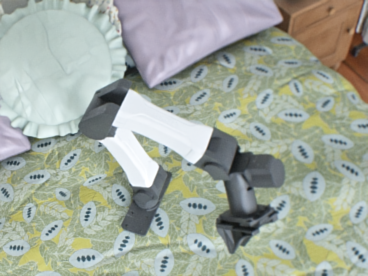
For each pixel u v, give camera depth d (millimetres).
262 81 1327
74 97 1379
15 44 1404
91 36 1388
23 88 1398
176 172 1246
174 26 1354
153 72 1384
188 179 1226
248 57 1412
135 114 858
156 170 1082
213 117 1307
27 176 1382
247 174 854
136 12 1379
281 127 1237
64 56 1363
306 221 1083
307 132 1212
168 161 1277
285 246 1068
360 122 1213
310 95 1281
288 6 1632
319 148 1181
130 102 866
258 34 1487
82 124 925
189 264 1117
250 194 899
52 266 1210
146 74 1398
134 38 1390
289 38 1457
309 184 1119
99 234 1217
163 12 1359
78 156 1365
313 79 1310
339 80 1314
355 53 2119
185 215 1178
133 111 860
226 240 975
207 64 1437
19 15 1449
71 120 1404
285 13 1634
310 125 1222
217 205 1163
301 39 1764
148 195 1090
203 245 1125
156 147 1308
